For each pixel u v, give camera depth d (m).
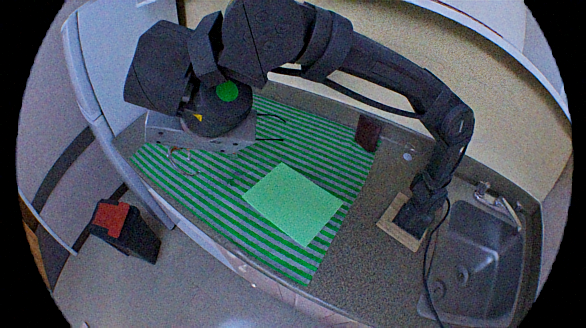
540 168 0.443
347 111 0.844
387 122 0.779
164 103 0.158
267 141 0.806
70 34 0.379
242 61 0.147
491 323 0.298
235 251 0.539
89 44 0.517
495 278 0.534
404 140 0.784
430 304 0.409
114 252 1.300
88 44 0.512
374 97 0.765
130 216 1.065
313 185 0.667
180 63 0.145
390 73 0.193
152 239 1.300
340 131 0.847
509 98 0.446
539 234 0.405
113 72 0.712
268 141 0.806
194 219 0.594
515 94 0.419
